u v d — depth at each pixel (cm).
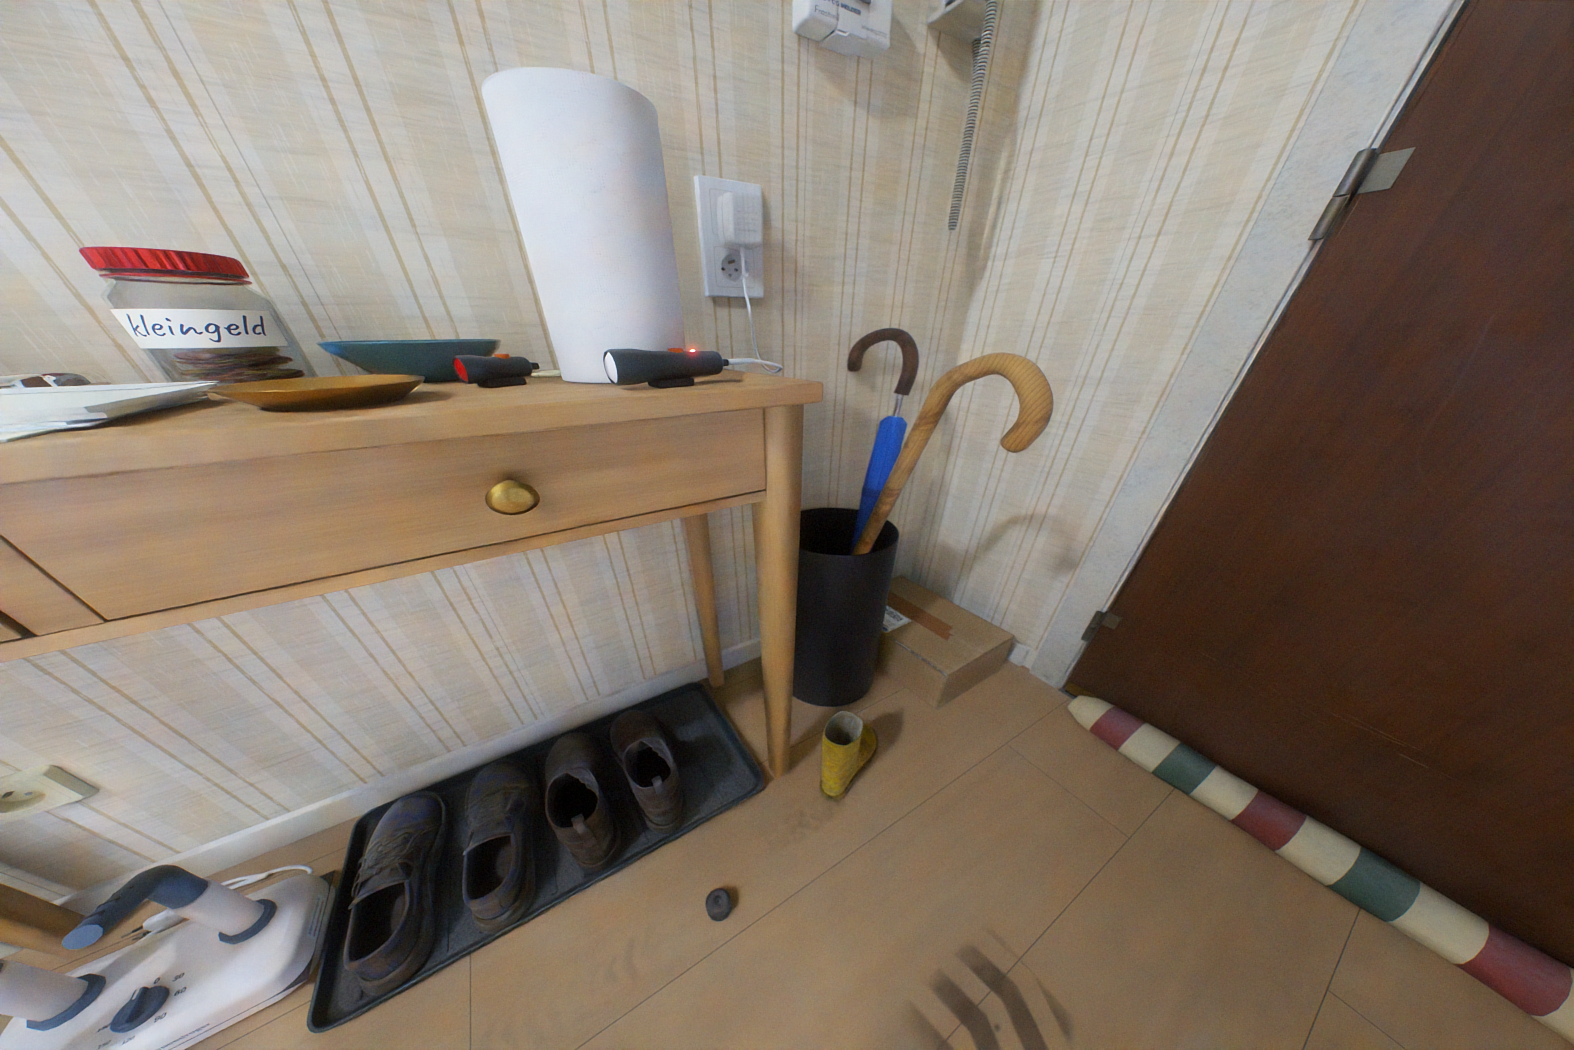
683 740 79.2
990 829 65.0
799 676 83.6
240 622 49.0
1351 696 55.5
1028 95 63.6
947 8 51.8
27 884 51.0
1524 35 35.4
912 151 61.3
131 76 30.6
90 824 51.2
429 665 62.5
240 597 24.9
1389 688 52.6
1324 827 59.6
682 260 53.5
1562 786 44.8
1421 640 49.4
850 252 64.0
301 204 37.0
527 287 47.3
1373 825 57.6
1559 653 42.6
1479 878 51.4
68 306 33.8
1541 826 46.7
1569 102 34.8
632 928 54.5
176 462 20.0
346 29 34.0
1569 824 45.2
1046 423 34.4
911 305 74.3
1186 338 57.7
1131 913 55.5
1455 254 40.7
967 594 103.5
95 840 52.3
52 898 53.0
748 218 50.8
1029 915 55.4
